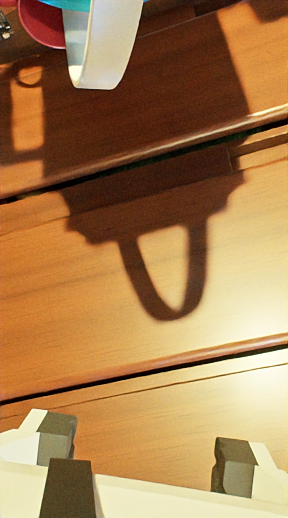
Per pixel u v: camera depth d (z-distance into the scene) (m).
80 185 0.501
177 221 0.433
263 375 0.384
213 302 0.396
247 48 0.487
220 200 0.430
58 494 0.075
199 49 0.503
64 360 0.410
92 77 0.202
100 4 0.161
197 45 0.505
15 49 0.584
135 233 0.439
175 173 0.477
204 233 0.421
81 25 0.288
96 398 0.411
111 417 0.402
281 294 0.384
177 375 0.401
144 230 0.438
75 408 0.412
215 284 0.401
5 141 0.524
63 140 0.504
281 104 0.452
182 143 0.471
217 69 0.487
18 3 0.426
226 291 0.396
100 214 0.457
